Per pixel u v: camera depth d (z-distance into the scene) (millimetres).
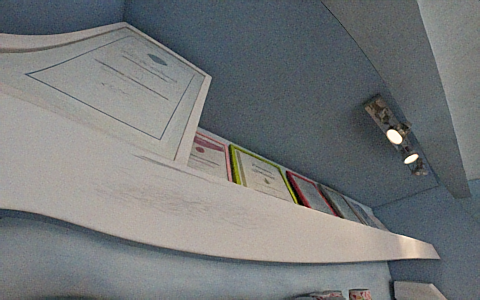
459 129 1689
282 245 202
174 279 370
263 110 585
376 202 1236
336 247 262
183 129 272
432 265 849
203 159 524
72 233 296
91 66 216
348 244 287
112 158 142
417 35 793
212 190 187
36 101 136
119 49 281
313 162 822
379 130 605
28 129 108
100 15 277
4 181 89
